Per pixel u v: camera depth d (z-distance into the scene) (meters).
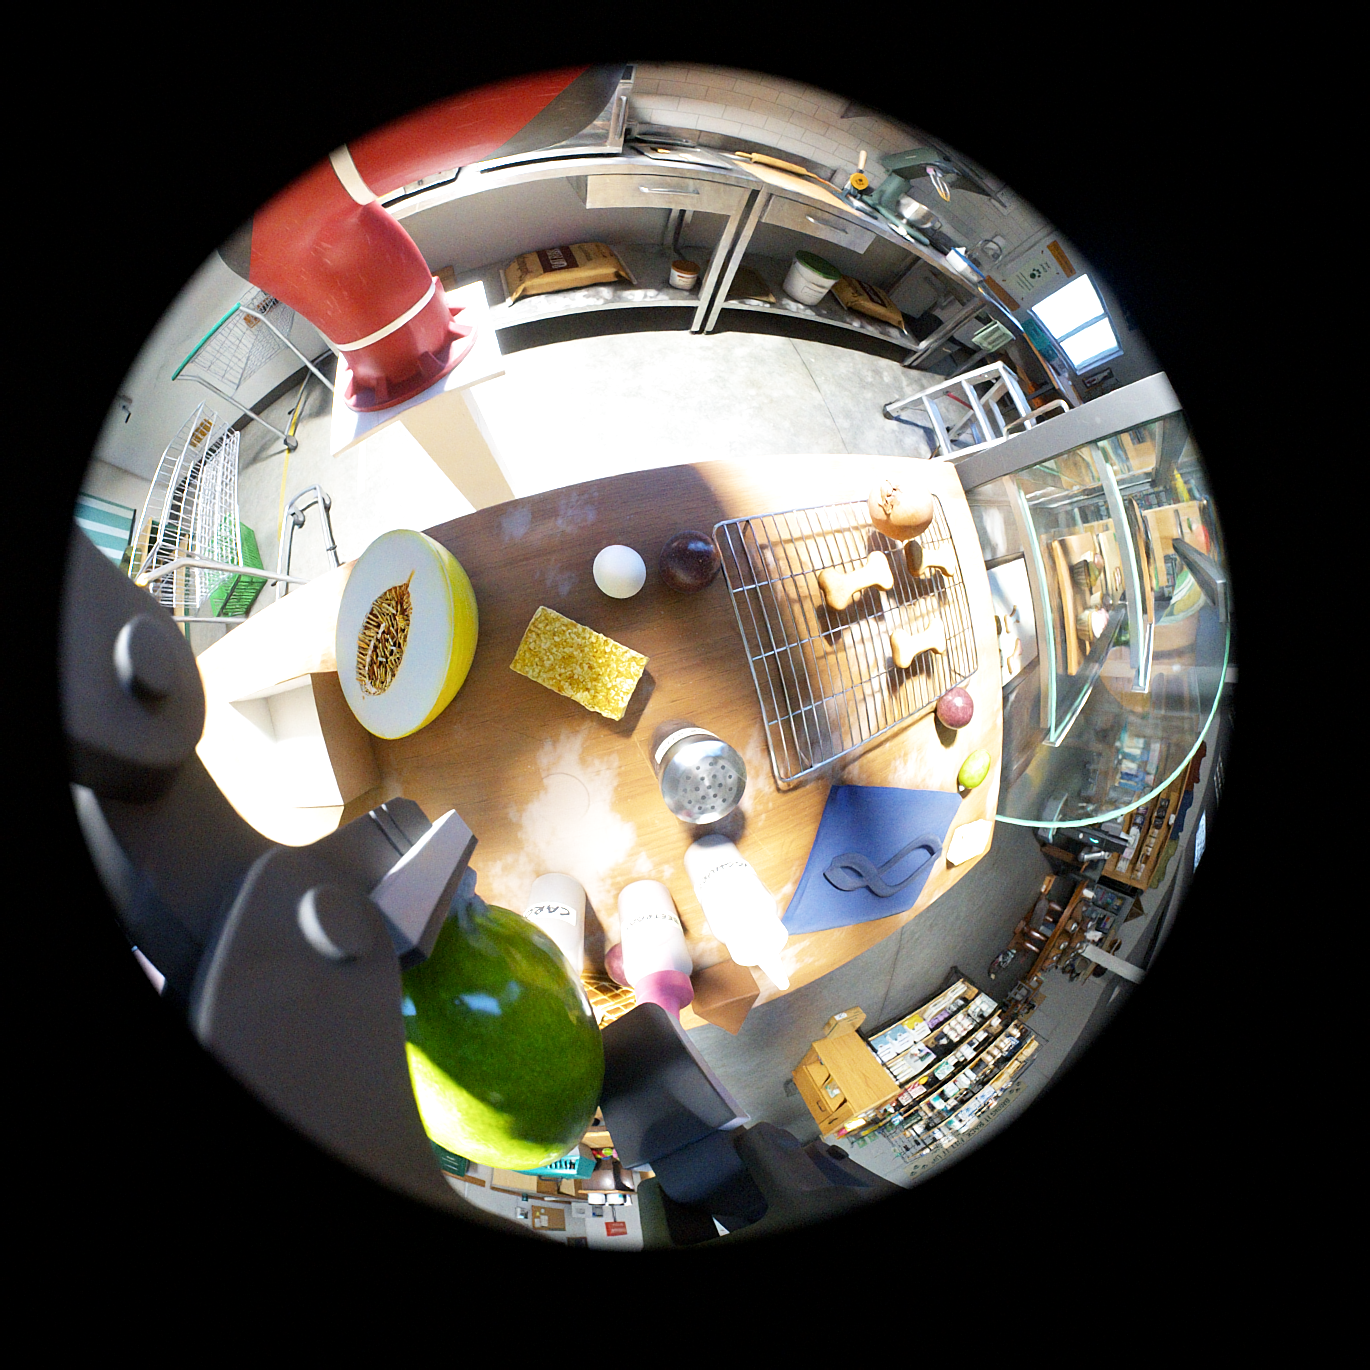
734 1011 0.264
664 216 0.805
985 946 1.761
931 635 0.316
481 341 0.286
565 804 0.307
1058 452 0.191
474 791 0.296
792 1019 1.374
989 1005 0.992
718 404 1.252
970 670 0.379
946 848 0.383
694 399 1.238
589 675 0.279
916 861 0.358
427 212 0.423
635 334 1.201
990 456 0.314
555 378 1.161
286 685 0.228
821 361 1.331
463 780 0.294
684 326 1.230
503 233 0.727
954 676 0.372
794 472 0.335
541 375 1.152
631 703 0.314
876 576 0.303
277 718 0.258
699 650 0.322
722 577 0.324
